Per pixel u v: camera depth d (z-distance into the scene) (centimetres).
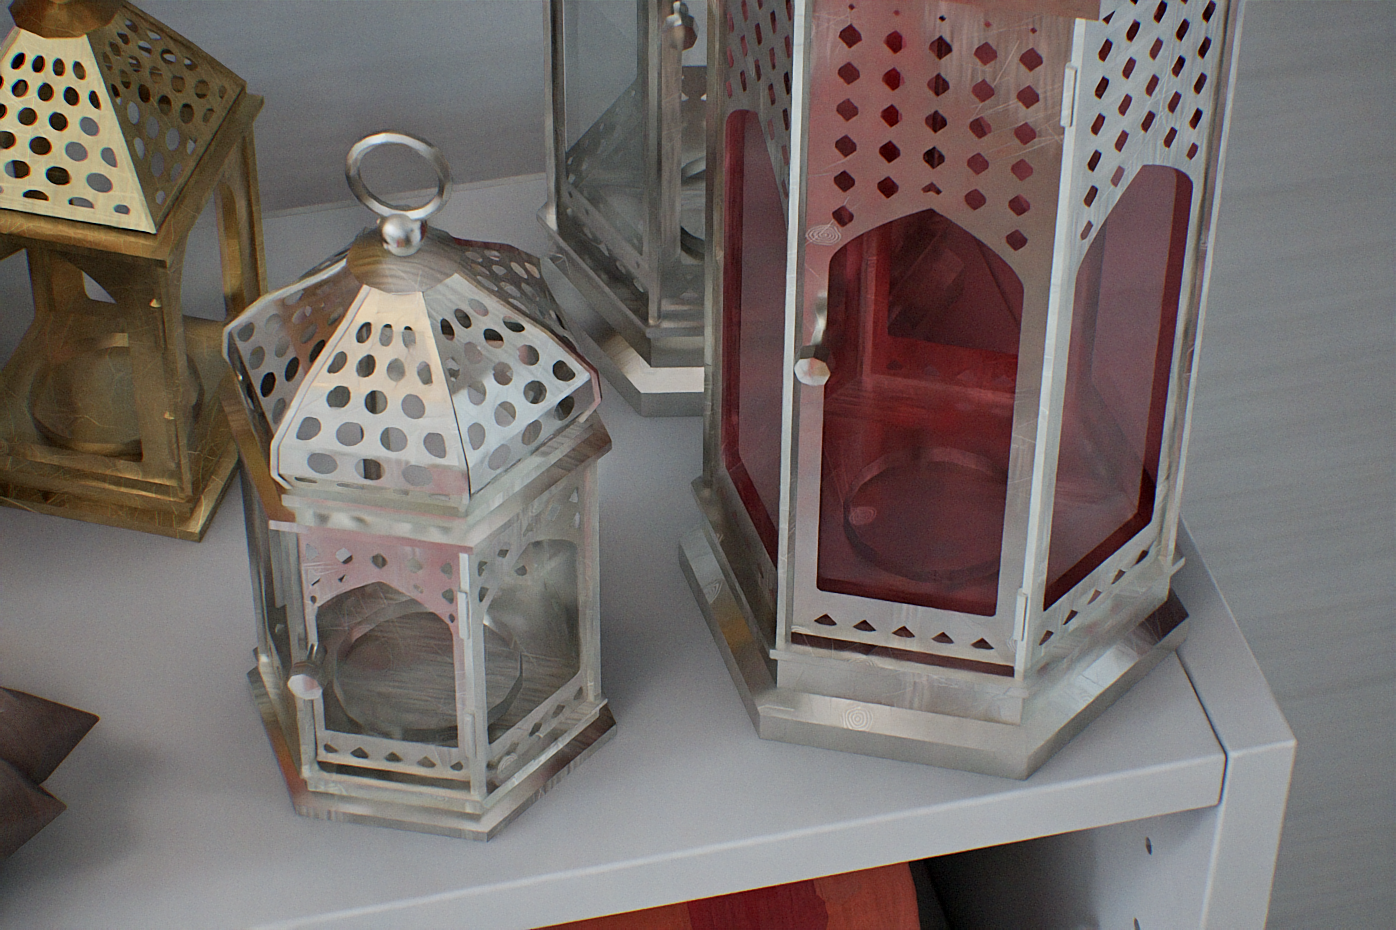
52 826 81.7
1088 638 82.7
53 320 93.6
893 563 80.7
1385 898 141.3
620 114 96.3
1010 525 78.9
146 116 83.6
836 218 74.5
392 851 81.3
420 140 73.3
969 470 78.4
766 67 74.4
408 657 84.3
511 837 81.6
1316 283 117.9
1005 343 75.8
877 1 70.4
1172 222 77.4
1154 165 75.5
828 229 74.5
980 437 77.7
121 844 81.3
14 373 92.0
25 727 78.2
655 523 89.6
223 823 81.9
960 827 83.1
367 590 86.0
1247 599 127.5
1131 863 93.0
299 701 80.0
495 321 75.6
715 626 86.1
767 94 74.7
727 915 92.7
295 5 100.9
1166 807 84.5
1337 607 128.9
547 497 76.8
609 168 96.0
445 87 104.0
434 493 74.9
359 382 74.6
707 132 79.3
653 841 81.6
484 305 80.4
